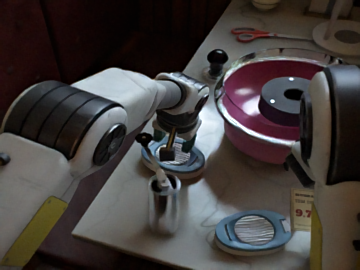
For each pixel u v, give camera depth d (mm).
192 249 843
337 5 1186
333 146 262
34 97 401
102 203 908
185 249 843
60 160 386
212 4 1629
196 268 817
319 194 302
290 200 924
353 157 256
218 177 960
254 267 821
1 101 1092
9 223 367
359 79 260
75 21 1278
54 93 406
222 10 1637
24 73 1139
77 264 1100
